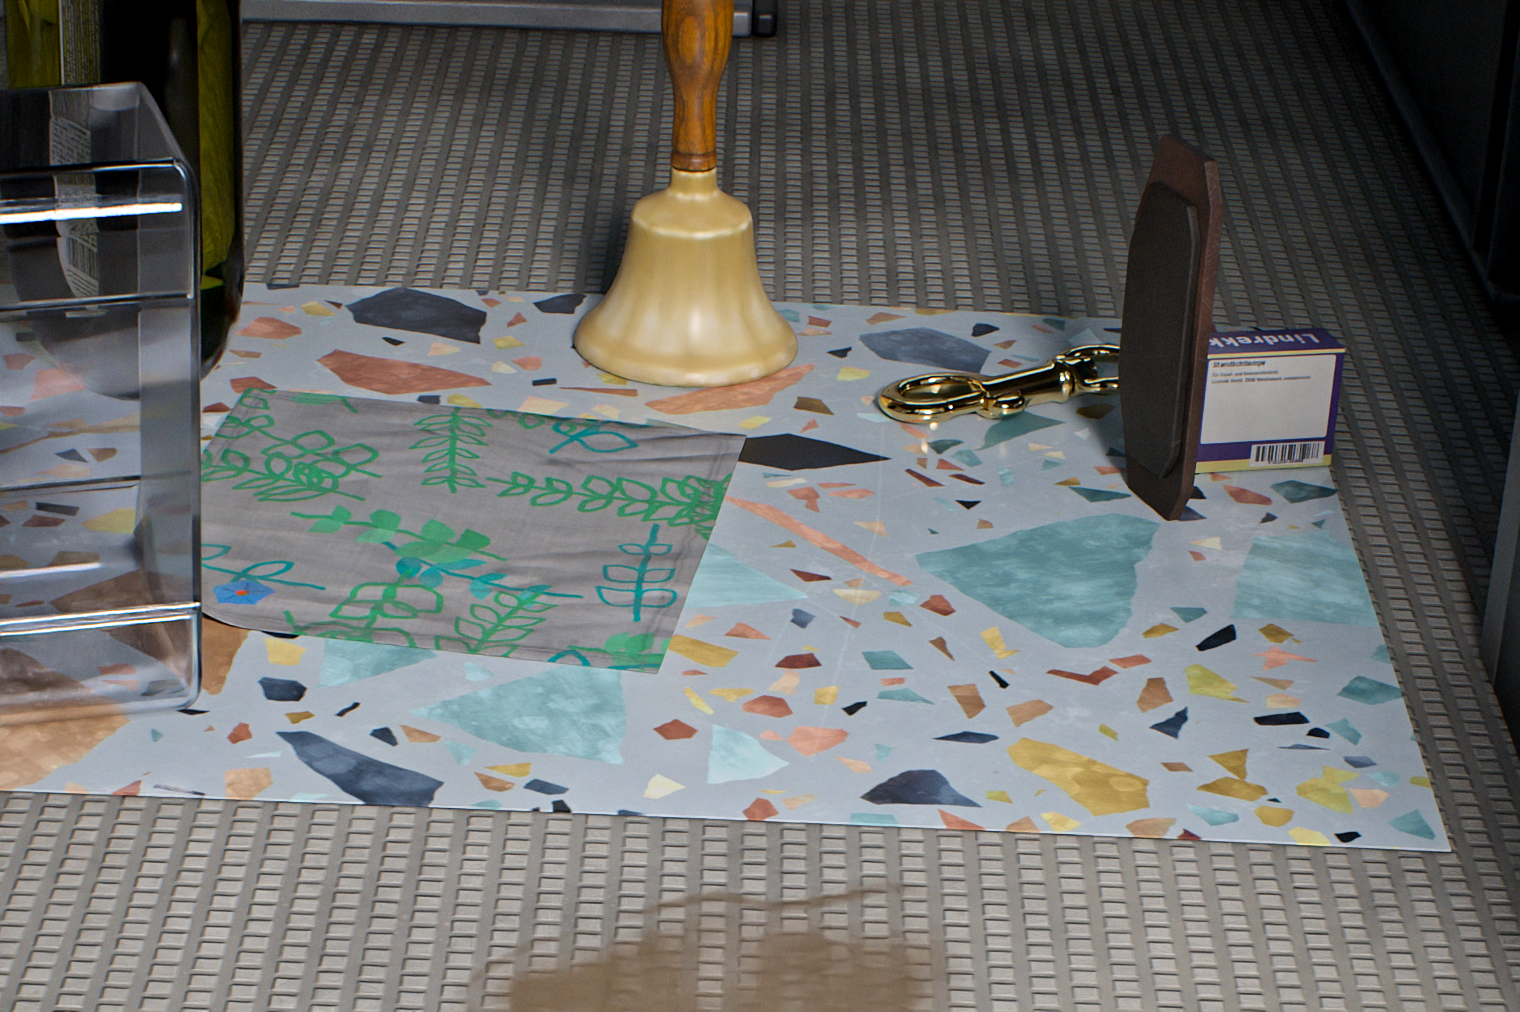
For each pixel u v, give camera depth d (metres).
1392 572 1.146
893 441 1.213
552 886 0.952
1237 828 0.993
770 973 0.918
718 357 1.246
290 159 1.444
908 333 1.299
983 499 1.175
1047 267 1.370
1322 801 1.009
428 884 0.950
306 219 1.383
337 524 1.134
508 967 0.916
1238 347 1.184
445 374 1.248
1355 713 1.056
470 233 1.375
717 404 1.234
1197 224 1.108
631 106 1.518
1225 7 1.697
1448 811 1.010
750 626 1.087
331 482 1.162
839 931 0.939
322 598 1.089
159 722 1.019
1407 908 0.962
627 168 1.448
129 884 0.944
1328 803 1.008
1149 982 0.924
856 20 1.644
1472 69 1.415
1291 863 0.980
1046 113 1.536
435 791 0.991
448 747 1.013
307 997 0.900
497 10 1.604
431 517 1.140
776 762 1.013
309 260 1.344
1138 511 1.173
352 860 0.959
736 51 1.593
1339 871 0.978
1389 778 1.022
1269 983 0.926
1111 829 0.989
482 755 1.010
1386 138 1.534
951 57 1.600
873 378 1.261
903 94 1.549
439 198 1.408
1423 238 1.424
